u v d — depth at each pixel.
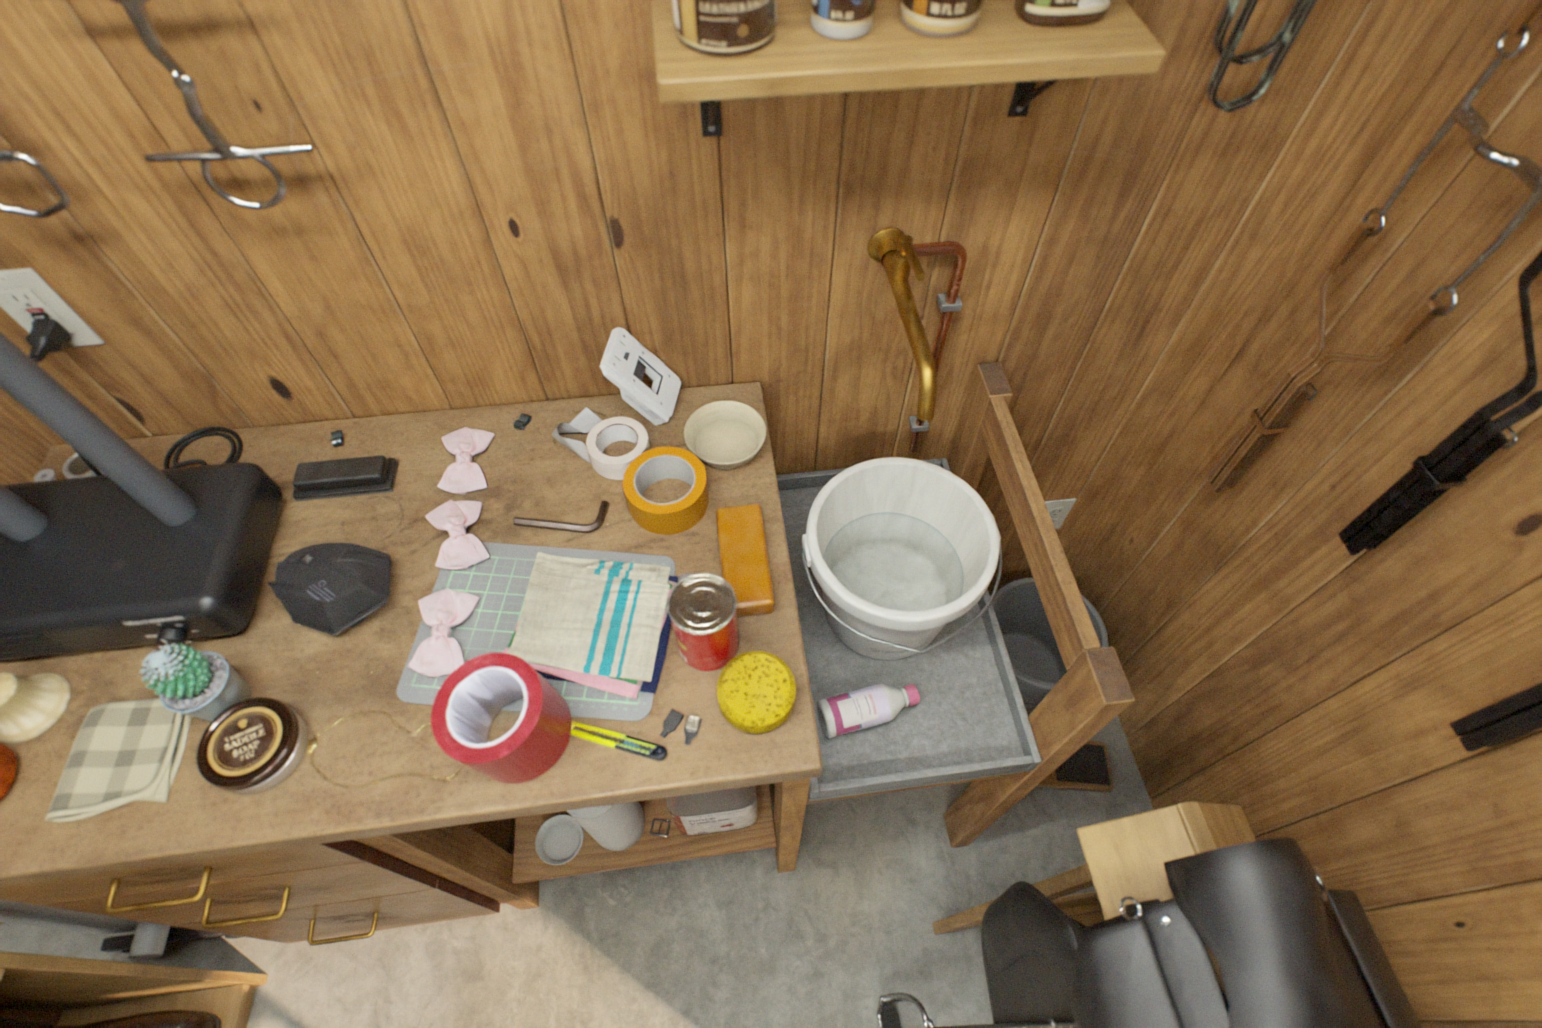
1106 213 1.000
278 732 0.823
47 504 0.920
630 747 0.846
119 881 0.885
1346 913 0.858
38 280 0.874
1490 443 0.807
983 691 1.177
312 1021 1.464
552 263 0.951
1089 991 0.855
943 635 1.227
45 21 0.675
